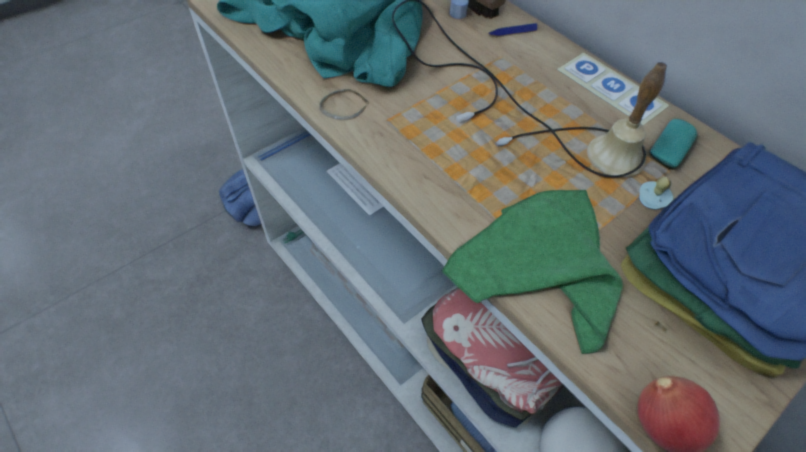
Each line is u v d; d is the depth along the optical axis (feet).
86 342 4.938
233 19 3.027
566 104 2.725
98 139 6.402
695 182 2.231
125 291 5.252
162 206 5.864
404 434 4.561
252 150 4.256
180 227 5.712
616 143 2.385
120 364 4.829
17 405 4.596
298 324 5.112
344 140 2.531
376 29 2.761
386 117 2.631
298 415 4.622
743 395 1.883
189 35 7.620
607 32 2.897
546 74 2.865
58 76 7.017
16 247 5.499
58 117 6.588
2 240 5.541
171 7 7.989
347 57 2.774
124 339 4.967
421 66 2.868
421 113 2.652
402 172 2.427
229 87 3.719
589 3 2.890
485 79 2.819
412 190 2.368
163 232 5.667
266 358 4.906
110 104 6.754
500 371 2.971
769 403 1.870
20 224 5.663
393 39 2.722
